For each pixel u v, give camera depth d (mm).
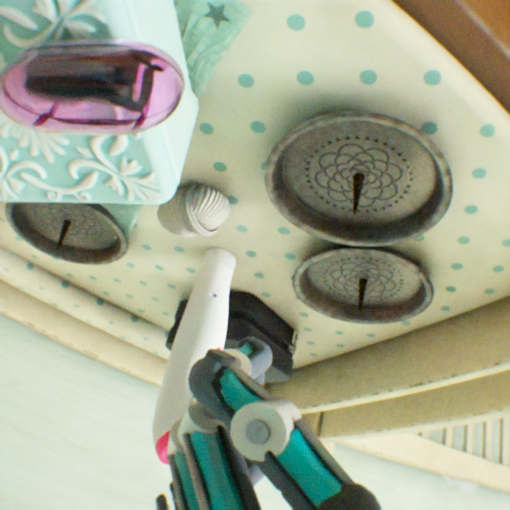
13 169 210
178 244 377
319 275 359
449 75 202
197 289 346
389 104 223
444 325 394
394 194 268
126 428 542
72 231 380
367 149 245
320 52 208
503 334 332
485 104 210
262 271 382
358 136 239
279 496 612
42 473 463
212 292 342
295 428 80
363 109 230
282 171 273
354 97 225
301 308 420
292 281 355
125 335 524
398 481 740
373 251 300
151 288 457
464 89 205
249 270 386
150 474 532
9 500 430
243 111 249
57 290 486
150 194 213
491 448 924
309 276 363
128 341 538
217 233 352
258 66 223
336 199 284
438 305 366
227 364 88
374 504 72
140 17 156
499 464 855
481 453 896
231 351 111
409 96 216
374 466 726
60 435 494
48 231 385
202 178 303
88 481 488
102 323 512
